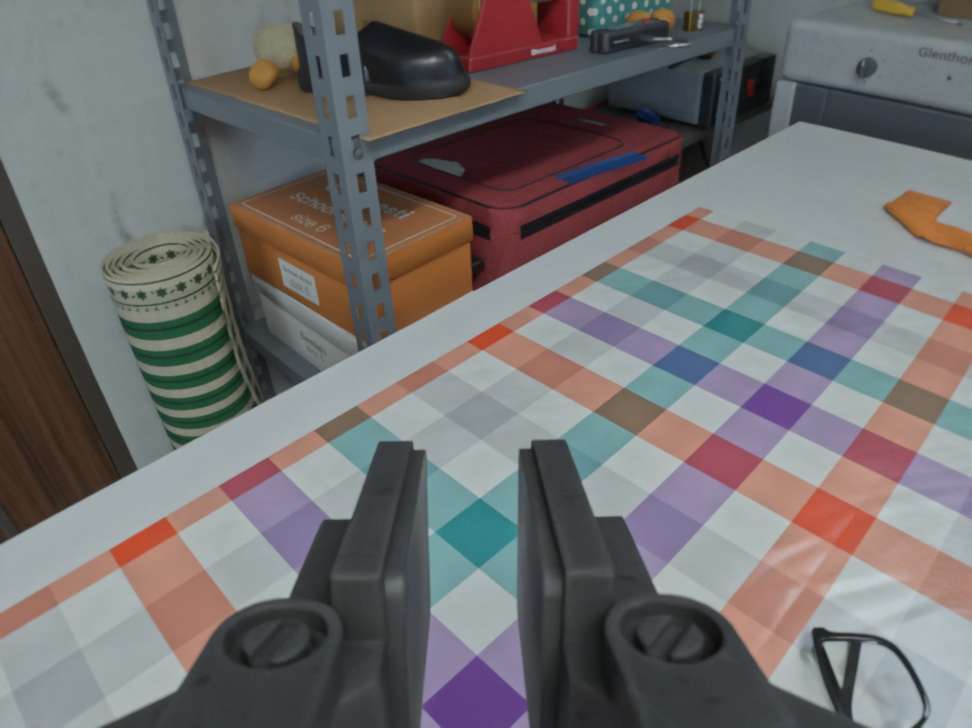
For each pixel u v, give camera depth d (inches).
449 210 36.05
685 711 1.98
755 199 30.90
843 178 32.72
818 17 44.81
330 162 26.23
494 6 32.51
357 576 2.57
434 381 20.64
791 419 18.46
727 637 2.32
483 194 38.62
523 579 3.71
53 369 37.80
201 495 17.13
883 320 22.24
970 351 20.59
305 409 19.87
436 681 12.84
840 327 22.01
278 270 37.87
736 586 14.22
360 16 37.48
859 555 14.64
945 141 40.98
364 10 36.99
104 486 43.00
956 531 14.96
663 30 37.81
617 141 45.23
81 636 13.82
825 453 17.32
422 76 29.03
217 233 39.50
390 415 19.43
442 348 22.12
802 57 45.32
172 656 13.42
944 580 13.93
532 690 3.15
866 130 44.33
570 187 39.50
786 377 19.99
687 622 2.54
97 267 37.38
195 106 34.26
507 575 14.79
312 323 37.57
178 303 33.87
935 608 13.40
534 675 3.04
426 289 35.13
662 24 37.60
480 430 18.73
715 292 24.17
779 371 20.25
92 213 36.03
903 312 22.59
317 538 3.47
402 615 2.67
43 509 40.56
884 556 14.57
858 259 25.78
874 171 33.40
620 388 19.95
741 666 2.17
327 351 38.00
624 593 2.97
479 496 16.74
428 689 12.71
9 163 32.19
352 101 30.06
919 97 41.04
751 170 33.91
